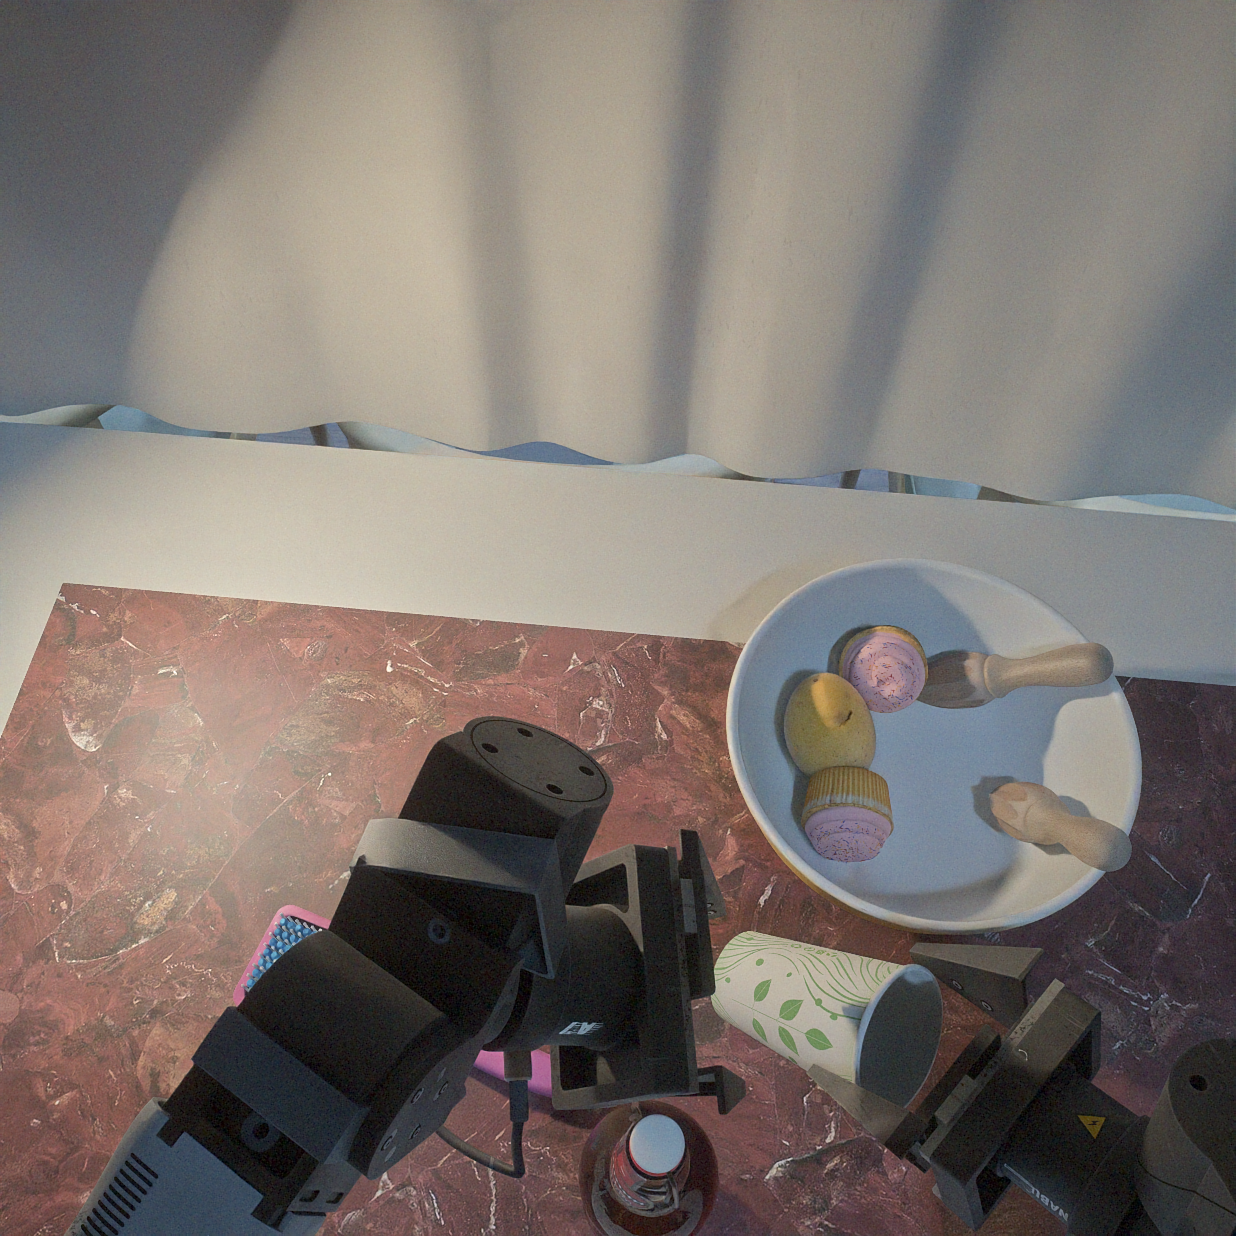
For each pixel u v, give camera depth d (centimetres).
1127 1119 49.7
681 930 49.1
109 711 89.7
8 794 86.2
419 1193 72.5
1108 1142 48.7
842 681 79.9
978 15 65.8
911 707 87.8
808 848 80.9
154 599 94.9
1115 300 81.5
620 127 74.2
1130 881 82.9
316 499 100.3
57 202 85.0
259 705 90.0
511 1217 71.9
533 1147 73.9
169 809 85.6
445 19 68.9
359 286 90.1
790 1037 61.9
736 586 95.8
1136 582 96.0
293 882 82.8
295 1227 34.7
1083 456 95.1
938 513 99.6
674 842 84.4
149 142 78.1
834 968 62.1
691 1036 47.6
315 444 187.9
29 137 80.2
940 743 86.9
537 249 84.8
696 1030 77.6
